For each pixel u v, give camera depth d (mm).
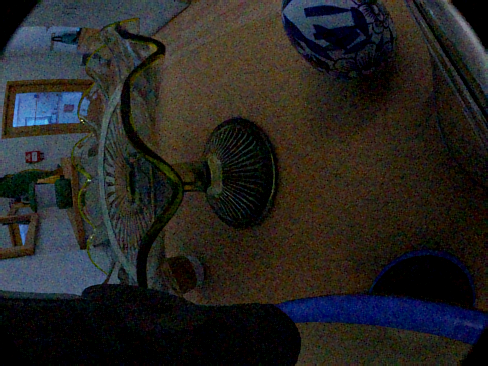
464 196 110
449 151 113
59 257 516
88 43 2316
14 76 2463
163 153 373
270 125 221
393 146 146
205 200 303
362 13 82
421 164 132
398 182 146
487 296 92
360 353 119
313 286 203
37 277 392
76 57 3288
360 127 162
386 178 152
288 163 211
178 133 336
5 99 2432
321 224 194
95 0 1311
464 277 103
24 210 931
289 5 93
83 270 476
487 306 90
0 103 2376
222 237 286
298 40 106
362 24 85
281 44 200
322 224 193
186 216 339
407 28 119
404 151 140
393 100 140
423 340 114
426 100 123
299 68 191
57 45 2672
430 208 130
